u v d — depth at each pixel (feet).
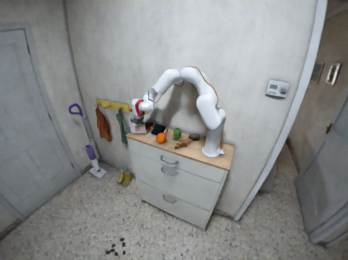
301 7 1.465
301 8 1.473
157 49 3.053
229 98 2.854
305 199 4.583
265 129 2.767
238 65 2.455
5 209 3.297
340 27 3.740
